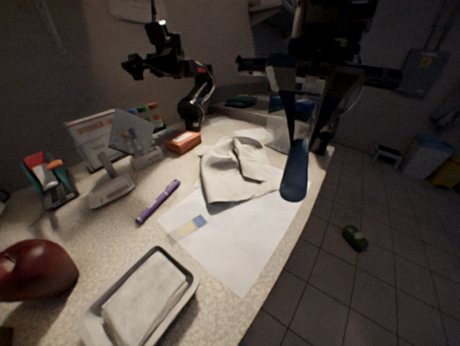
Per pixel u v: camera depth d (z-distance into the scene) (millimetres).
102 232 238
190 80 680
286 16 786
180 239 239
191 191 331
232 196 304
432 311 644
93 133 358
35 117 310
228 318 155
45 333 122
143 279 166
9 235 213
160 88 582
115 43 389
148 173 384
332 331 649
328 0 83
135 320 131
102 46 367
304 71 134
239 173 376
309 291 823
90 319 126
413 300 705
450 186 1483
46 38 269
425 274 811
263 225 264
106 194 314
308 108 575
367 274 866
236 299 172
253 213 285
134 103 523
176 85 634
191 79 682
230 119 730
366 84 121
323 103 126
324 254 1011
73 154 418
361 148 2303
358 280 843
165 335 137
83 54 341
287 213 284
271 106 654
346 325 664
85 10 300
